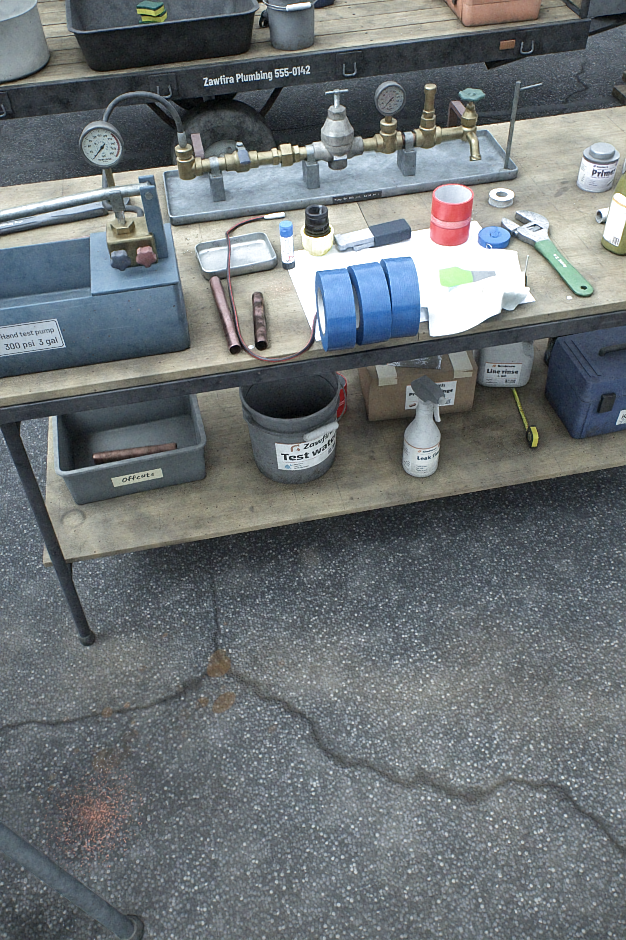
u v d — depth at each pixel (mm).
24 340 1372
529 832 1687
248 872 1656
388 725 1857
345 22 3226
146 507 1983
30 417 1423
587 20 3134
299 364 1454
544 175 1834
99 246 1430
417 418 1910
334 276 1353
